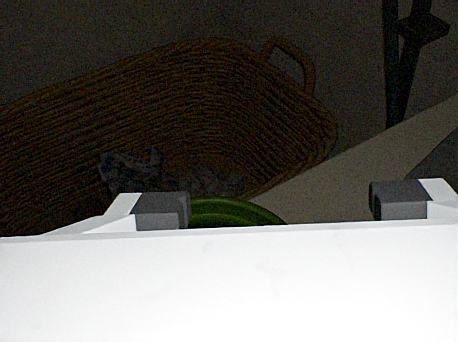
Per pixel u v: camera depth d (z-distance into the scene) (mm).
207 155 1185
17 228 1041
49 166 1032
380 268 73
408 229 83
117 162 960
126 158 1019
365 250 78
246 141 1127
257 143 1101
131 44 1155
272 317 65
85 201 987
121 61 1018
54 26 1045
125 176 987
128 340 63
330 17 977
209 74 1098
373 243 80
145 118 1097
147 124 1101
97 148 1067
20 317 69
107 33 1112
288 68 1125
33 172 1017
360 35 938
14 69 1049
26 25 1016
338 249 79
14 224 1034
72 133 1026
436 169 550
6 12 985
